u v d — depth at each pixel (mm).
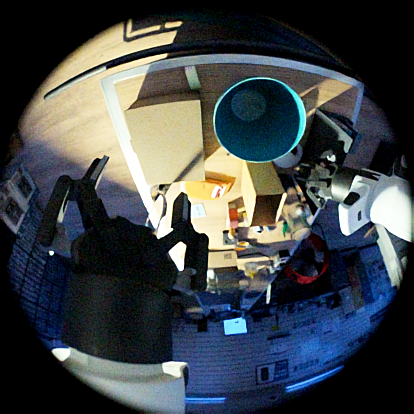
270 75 313
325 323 2586
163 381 61
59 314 2365
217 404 1541
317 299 2611
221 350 2617
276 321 2639
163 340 83
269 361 2353
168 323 95
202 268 156
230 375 2275
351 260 3223
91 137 1201
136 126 337
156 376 69
